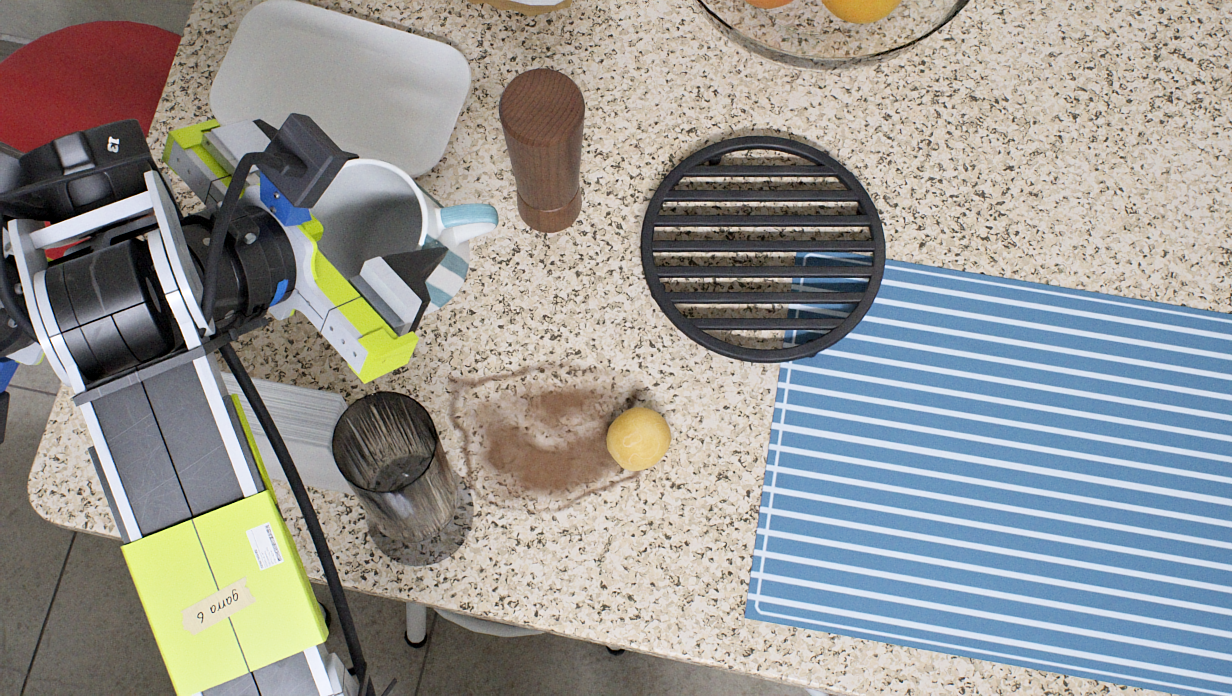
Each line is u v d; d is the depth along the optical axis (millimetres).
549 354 1109
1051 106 1175
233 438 698
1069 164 1158
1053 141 1165
